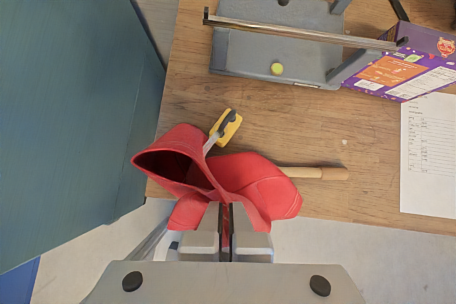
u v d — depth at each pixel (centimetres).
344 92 39.5
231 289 6.3
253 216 22.8
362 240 118.5
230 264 7.1
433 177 37.8
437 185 37.6
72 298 108.9
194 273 6.8
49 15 38.3
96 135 58.2
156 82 102.7
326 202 36.5
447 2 43.1
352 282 6.5
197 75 38.8
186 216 20.9
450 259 118.9
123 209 83.6
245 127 37.8
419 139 38.7
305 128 38.2
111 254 112.5
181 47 39.5
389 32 28.8
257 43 36.9
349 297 6.0
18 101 34.7
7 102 32.9
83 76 49.7
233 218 10.5
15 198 36.5
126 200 85.4
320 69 36.7
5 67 31.9
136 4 74.8
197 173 25.2
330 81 35.0
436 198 37.3
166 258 90.0
